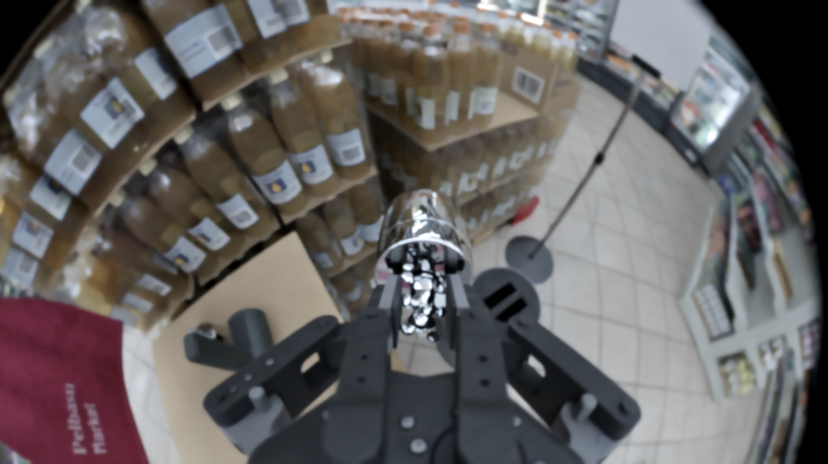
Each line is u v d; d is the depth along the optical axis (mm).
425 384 67
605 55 1374
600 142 1440
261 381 70
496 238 1259
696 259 911
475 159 769
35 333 138
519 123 702
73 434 152
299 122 399
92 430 194
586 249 1165
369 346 74
